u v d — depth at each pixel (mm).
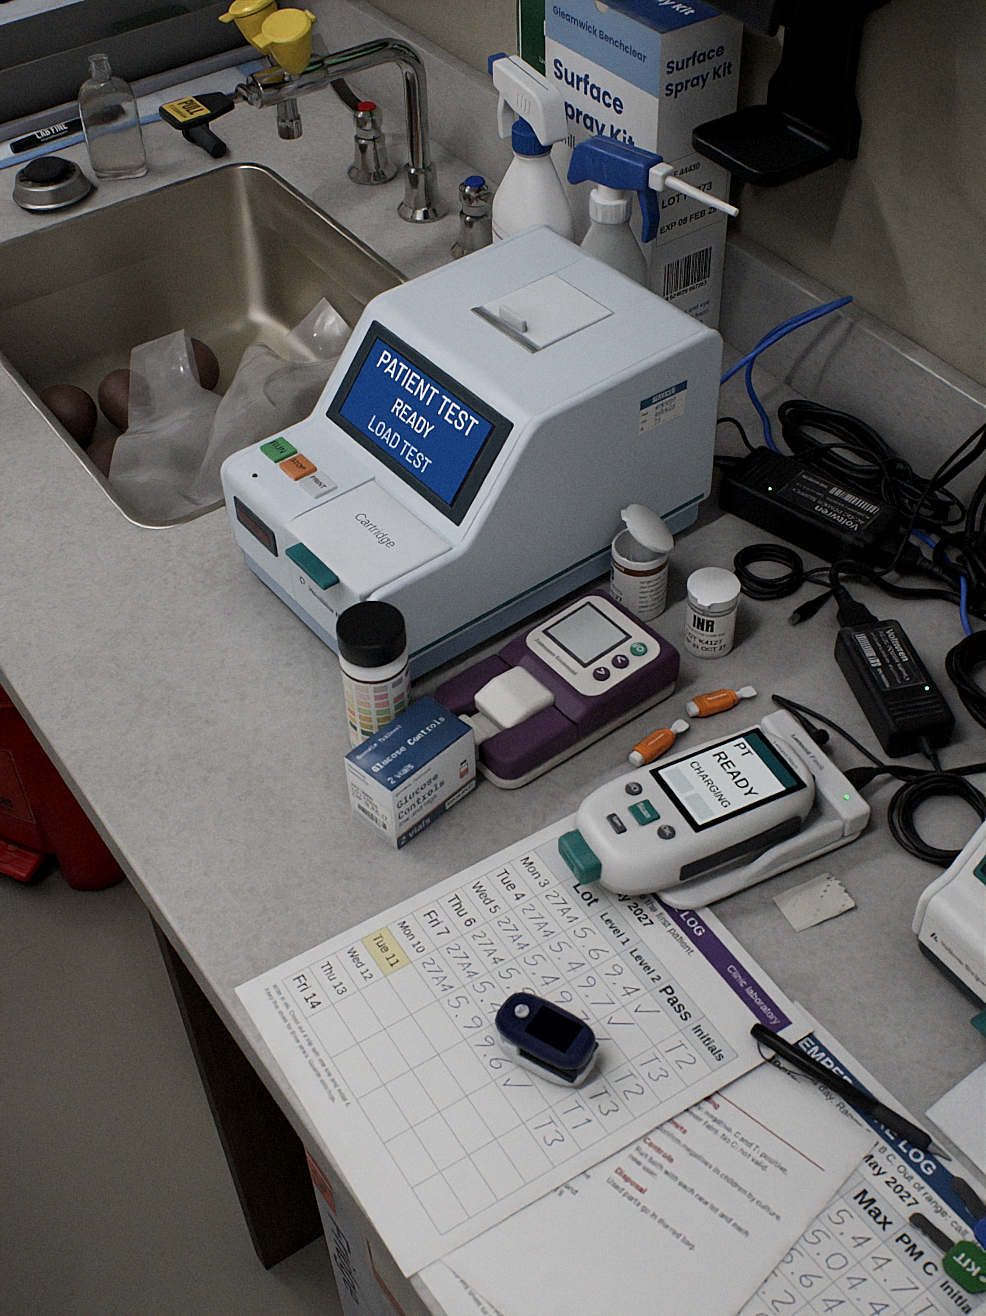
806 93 1231
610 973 969
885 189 1221
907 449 1299
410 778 1012
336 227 1609
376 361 1160
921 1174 874
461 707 1091
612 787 1012
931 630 1176
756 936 989
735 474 1258
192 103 1415
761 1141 890
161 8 1898
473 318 1151
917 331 1260
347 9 1770
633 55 1238
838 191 1266
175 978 1323
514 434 1073
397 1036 945
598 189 1259
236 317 1821
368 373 1164
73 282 1680
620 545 1181
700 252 1370
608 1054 930
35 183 1642
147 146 1749
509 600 1154
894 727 1070
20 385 1430
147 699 1150
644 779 1016
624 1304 827
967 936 915
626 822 991
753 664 1156
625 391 1102
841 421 1330
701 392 1157
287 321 1814
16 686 1163
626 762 1094
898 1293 827
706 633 1142
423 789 1031
